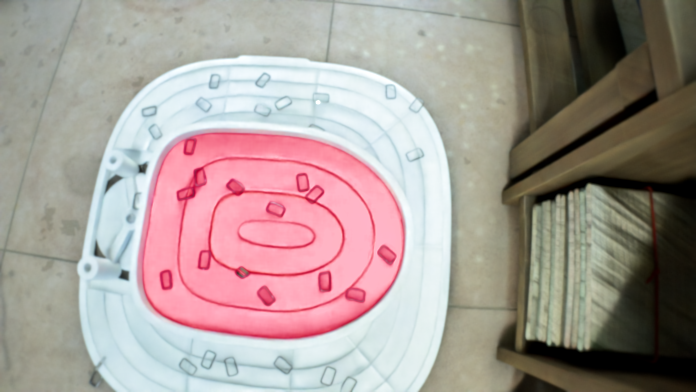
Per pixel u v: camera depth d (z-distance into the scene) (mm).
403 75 546
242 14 570
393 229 466
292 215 478
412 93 540
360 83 526
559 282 361
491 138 525
